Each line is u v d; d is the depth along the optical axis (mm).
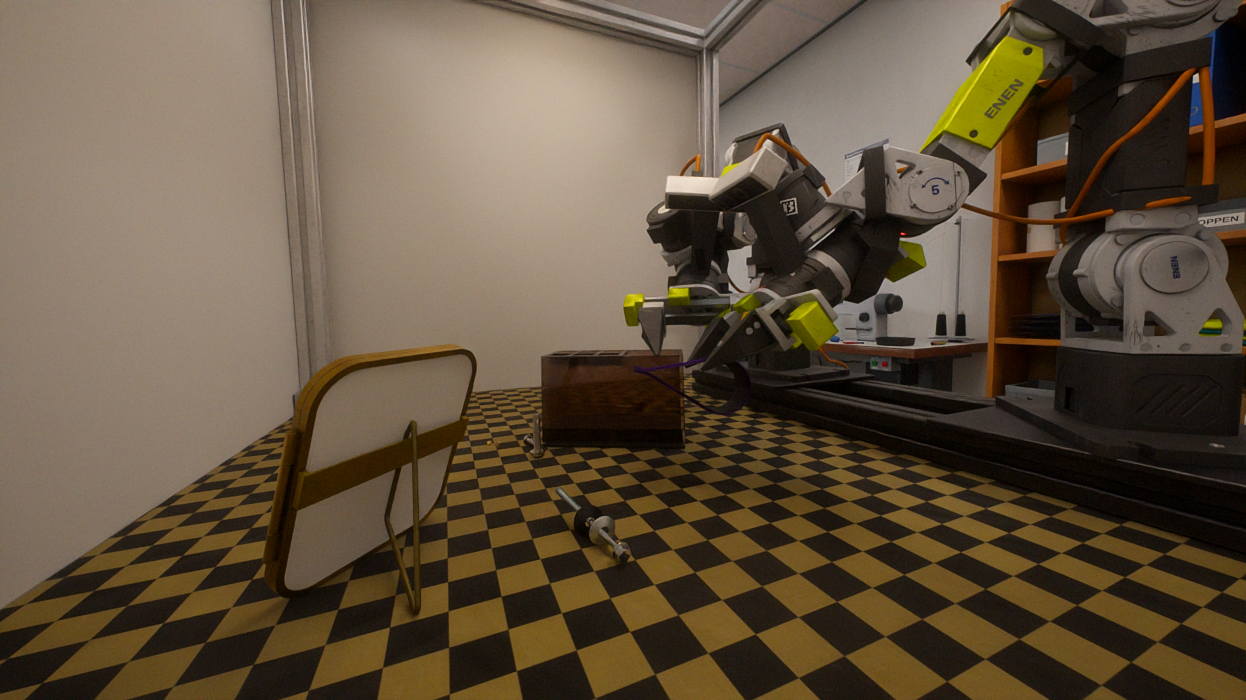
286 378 651
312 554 231
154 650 198
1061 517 304
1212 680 171
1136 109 312
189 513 339
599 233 942
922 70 2210
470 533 299
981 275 2018
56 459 265
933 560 255
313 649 197
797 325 315
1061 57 367
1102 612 210
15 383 243
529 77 864
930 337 2109
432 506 318
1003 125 334
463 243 832
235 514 336
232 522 322
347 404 216
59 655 196
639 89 960
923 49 2201
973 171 343
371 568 259
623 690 172
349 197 753
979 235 2018
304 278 709
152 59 376
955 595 224
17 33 254
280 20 670
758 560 259
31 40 263
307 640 202
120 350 322
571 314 926
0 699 174
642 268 988
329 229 744
